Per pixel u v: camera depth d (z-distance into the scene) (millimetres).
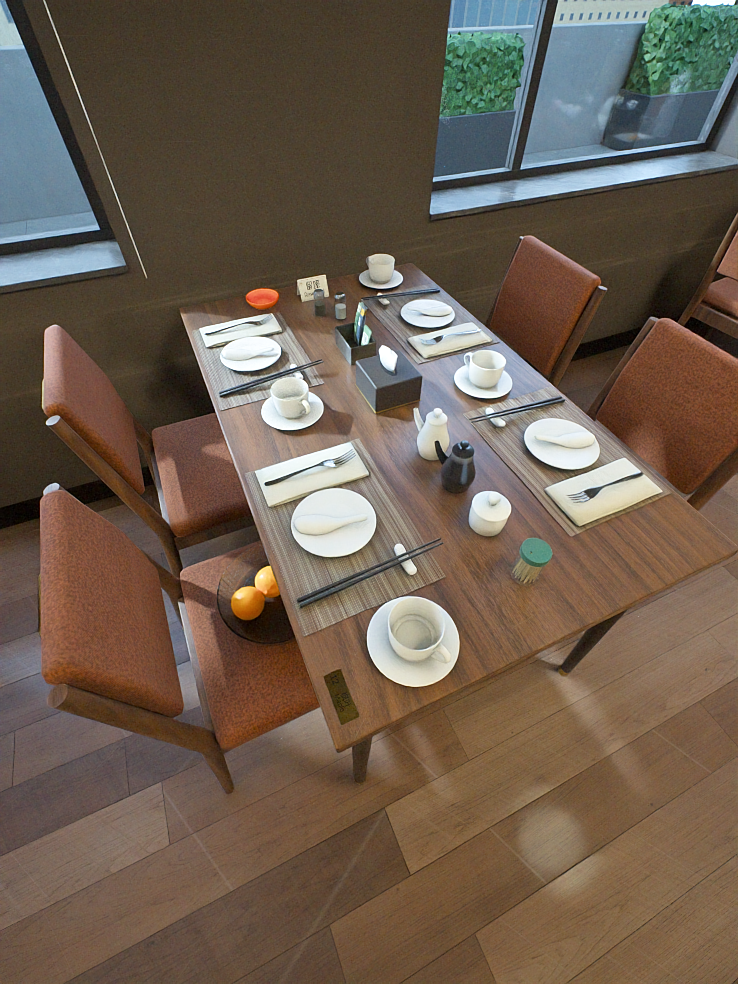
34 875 1095
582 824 1168
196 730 830
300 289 1373
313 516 831
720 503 1857
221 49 1065
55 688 564
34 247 1339
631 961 1010
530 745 1284
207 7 1008
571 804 1195
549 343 1409
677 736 1301
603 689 1383
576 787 1220
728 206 2139
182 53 1043
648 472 940
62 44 961
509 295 1517
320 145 1284
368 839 1145
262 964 1002
